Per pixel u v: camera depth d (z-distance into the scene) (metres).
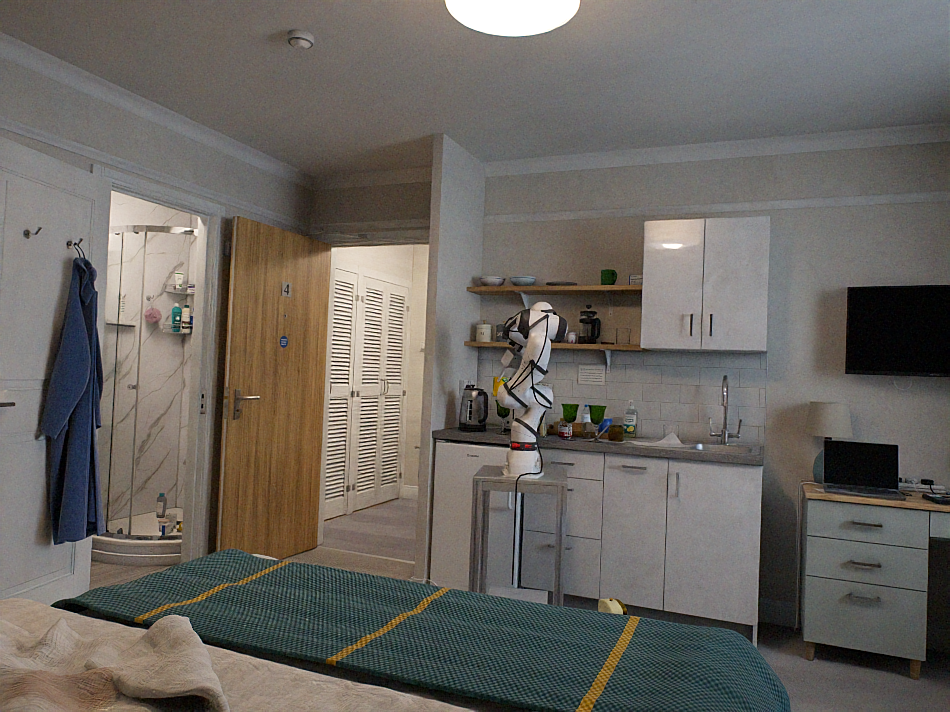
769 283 3.638
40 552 2.935
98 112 3.269
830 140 3.531
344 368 5.665
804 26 2.477
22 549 2.841
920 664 2.936
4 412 2.727
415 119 3.557
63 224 2.994
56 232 2.957
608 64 2.842
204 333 3.965
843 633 3.013
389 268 6.290
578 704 1.160
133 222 4.687
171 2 2.496
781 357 3.601
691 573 3.186
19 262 2.774
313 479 4.598
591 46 2.694
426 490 3.684
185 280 5.118
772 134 3.556
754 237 3.395
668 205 3.856
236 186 4.125
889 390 3.406
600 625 1.534
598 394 3.957
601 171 4.011
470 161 4.071
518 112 3.403
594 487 3.376
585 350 3.997
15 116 2.912
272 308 4.195
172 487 5.061
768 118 3.345
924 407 3.346
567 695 1.187
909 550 2.931
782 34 2.540
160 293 4.912
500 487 2.858
